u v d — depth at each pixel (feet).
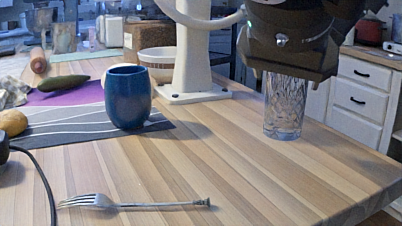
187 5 2.099
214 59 7.794
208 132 1.756
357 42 6.875
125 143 1.598
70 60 3.674
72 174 1.285
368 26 6.190
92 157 1.441
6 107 2.020
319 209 1.091
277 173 1.348
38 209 1.029
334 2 0.720
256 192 1.212
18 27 10.180
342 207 1.092
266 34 0.916
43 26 5.264
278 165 1.415
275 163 1.433
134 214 1.063
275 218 1.055
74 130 1.717
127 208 1.093
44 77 2.917
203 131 1.767
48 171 1.290
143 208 1.100
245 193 1.206
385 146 5.177
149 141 1.630
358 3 0.682
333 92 6.283
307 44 0.909
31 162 1.350
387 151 5.157
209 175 1.332
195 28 1.999
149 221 1.032
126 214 1.060
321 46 1.001
